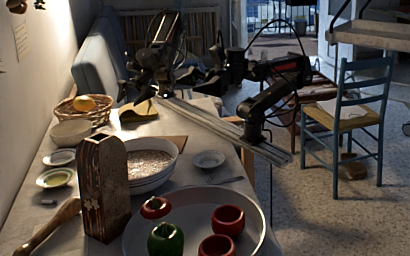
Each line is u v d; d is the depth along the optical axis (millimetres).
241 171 1265
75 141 1396
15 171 1183
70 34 2257
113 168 955
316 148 2991
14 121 1210
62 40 2023
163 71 1729
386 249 2032
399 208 2338
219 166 1294
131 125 1586
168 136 1484
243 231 1006
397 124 3380
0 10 1167
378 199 2417
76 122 1503
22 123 1285
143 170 1173
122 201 994
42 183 1182
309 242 2079
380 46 3075
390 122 3416
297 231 2156
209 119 1559
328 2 4846
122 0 4230
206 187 1107
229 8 4583
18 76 1283
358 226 2193
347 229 2170
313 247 2046
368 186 2541
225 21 4606
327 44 4964
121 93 1554
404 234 2134
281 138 3139
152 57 1583
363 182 2582
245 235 993
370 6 5116
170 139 1462
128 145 1281
